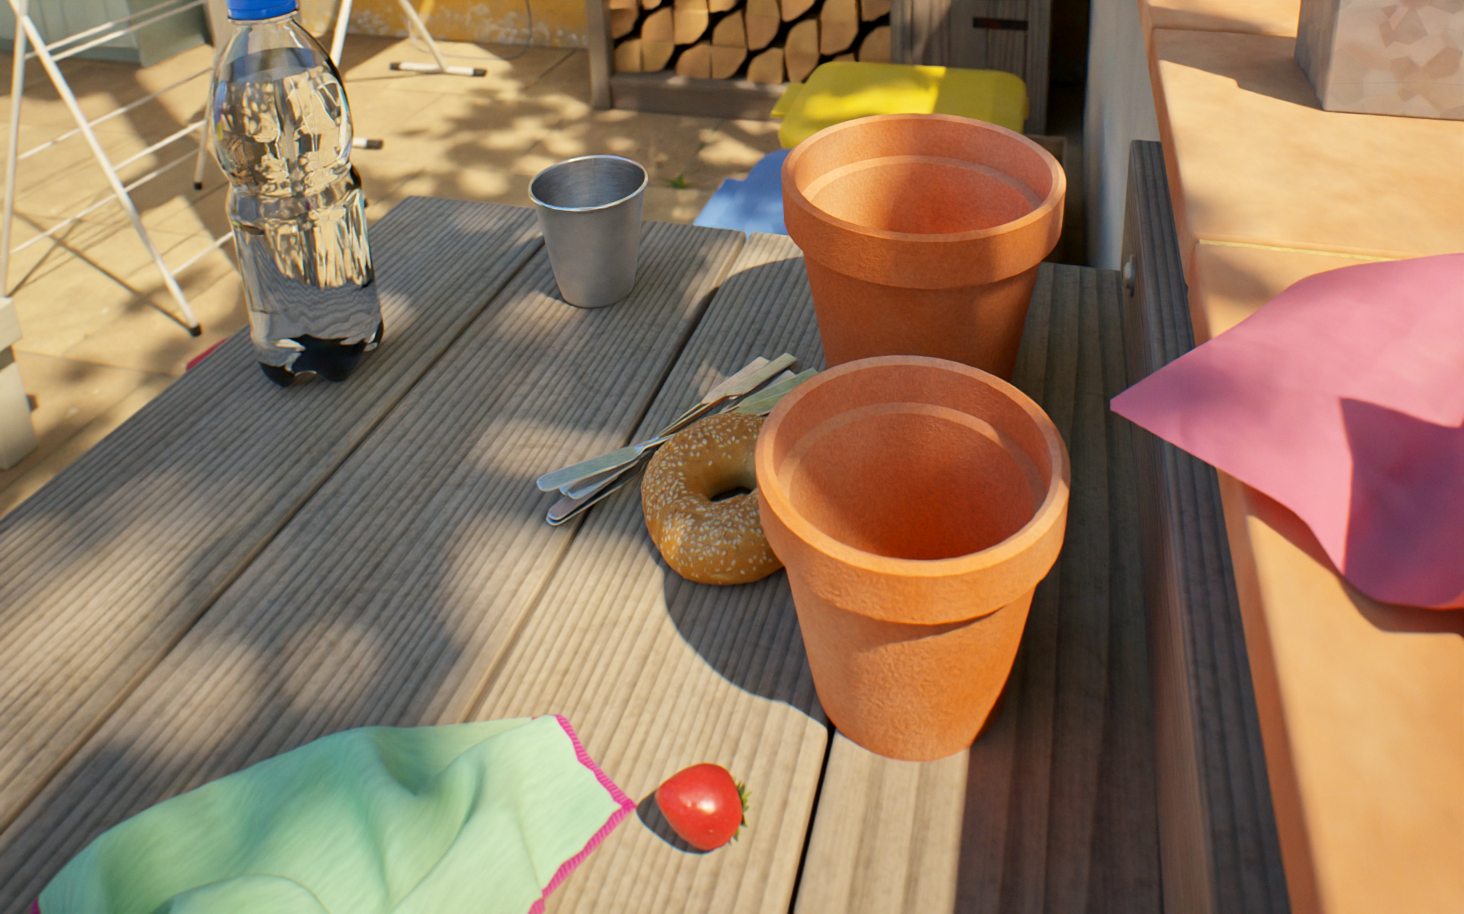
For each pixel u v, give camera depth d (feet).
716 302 2.126
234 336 2.042
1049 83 10.756
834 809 1.177
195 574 1.501
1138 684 1.315
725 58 10.029
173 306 7.200
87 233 8.167
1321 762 0.752
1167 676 1.134
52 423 6.080
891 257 1.551
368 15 12.512
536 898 1.059
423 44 12.224
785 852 1.136
